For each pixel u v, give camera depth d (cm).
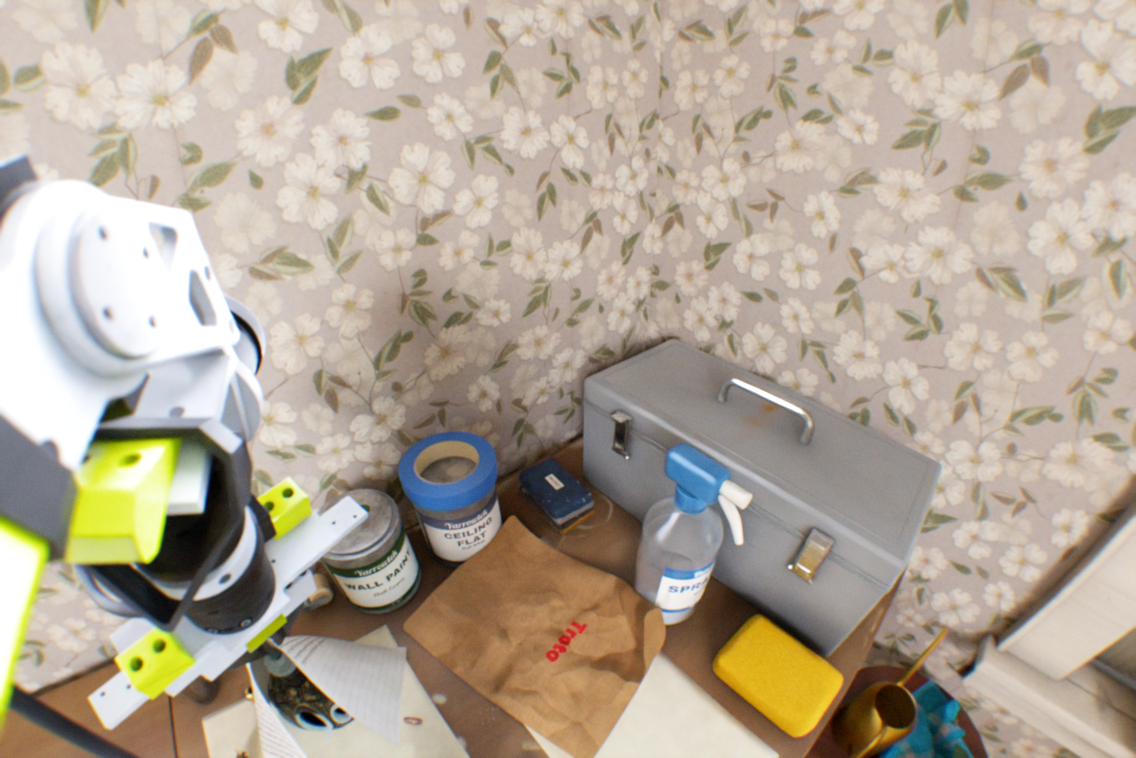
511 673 40.6
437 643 44.0
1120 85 18.1
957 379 41.7
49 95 18.6
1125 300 23.7
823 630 38.7
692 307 73.1
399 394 54.7
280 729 23.9
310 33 30.6
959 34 27.5
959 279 38.2
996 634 41.6
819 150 46.2
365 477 56.0
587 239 64.6
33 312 5.3
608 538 58.0
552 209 58.2
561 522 57.1
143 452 9.7
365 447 54.3
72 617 32.1
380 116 38.9
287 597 19.4
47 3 15.5
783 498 38.8
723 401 52.9
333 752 32.0
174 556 11.6
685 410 51.6
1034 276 31.0
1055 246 28.2
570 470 70.3
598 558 55.1
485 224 52.7
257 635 17.8
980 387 39.5
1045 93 23.6
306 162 36.4
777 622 44.1
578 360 74.4
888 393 50.1
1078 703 29.3
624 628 44.9
